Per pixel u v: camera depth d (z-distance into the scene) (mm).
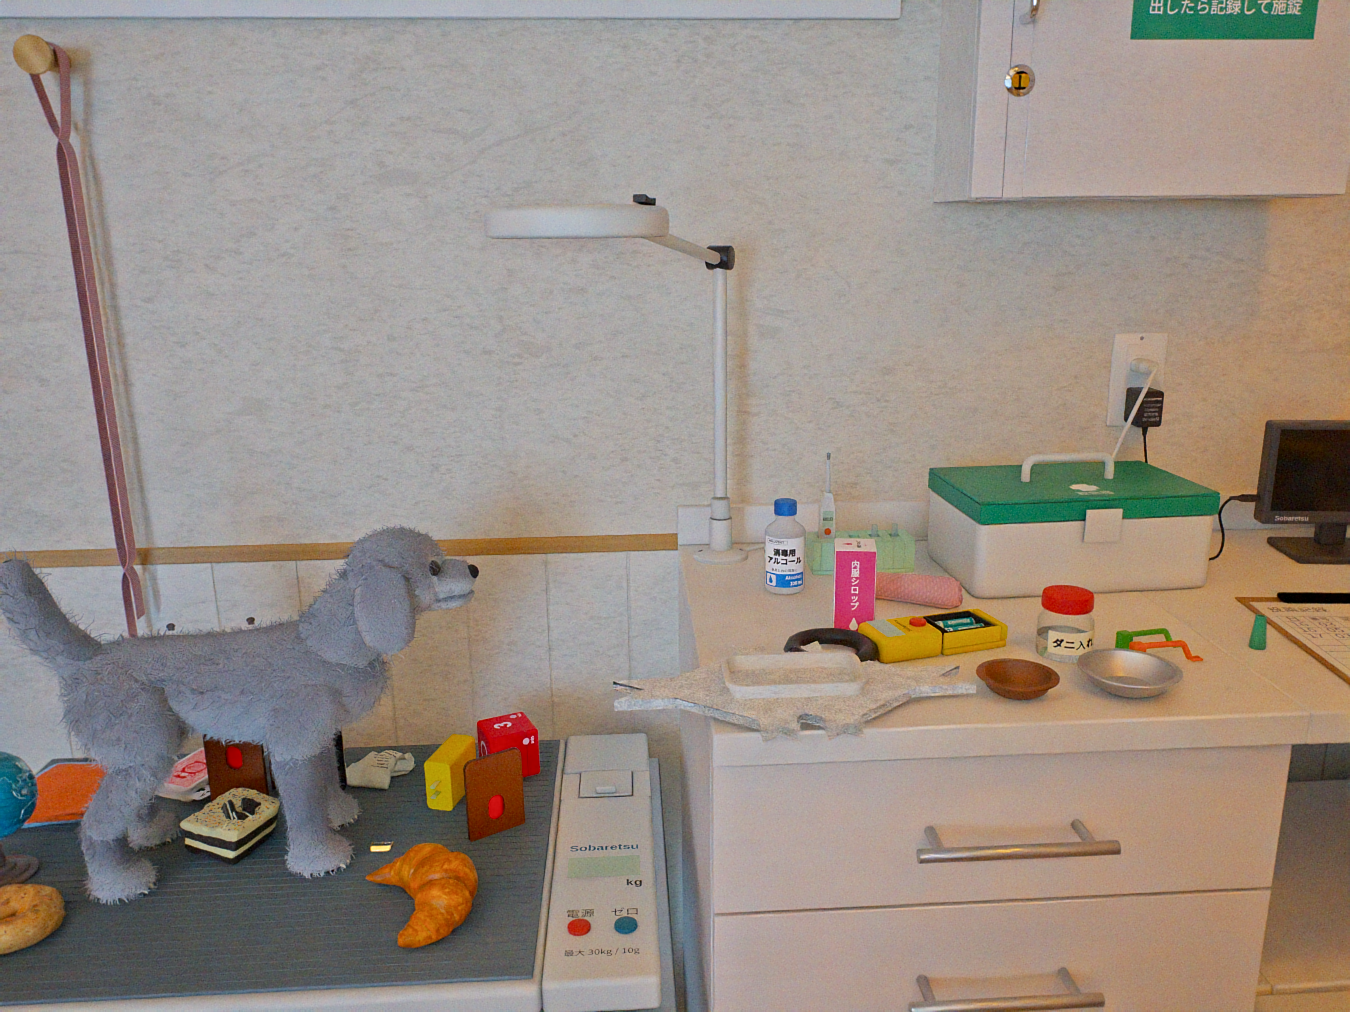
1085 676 972
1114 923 956
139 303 1281
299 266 1282
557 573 1397
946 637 1015
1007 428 1387
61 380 1298
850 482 1393
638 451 1365
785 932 937
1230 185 1177
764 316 1331
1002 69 1132
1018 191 1165
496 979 951
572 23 1232
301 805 1078
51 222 1252
